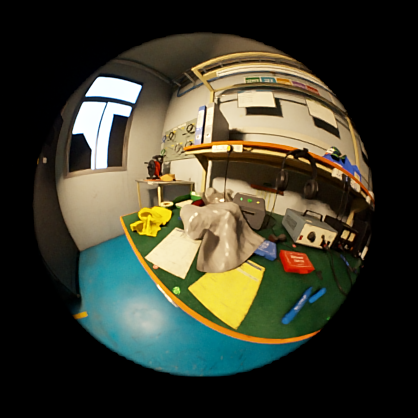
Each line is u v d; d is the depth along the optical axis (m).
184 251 0.196
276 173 0.510
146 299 0.362
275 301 0.068
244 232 0.247
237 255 0.170
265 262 0.162
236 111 0.511
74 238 0.307
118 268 0.505
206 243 0.194
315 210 0.355
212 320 0.060
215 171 0.797
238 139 0.599
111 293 0.257
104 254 0.555
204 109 0.366
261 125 0.454
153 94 0.609
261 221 0.285
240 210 0.303
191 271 0.146
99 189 0.612
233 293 0.103
